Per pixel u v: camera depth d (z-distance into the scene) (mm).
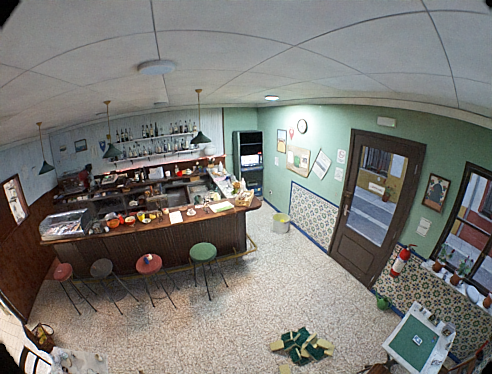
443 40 198
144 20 321
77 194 2709
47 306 1024
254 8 355
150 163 3775
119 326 1383
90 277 1834
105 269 1479
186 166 4173
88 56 389
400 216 1593
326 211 2813
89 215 1772
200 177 4101
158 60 701
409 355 563
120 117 3093
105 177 3172
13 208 1808
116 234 1724
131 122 3264
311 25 432
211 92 2115
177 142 3904
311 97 2495
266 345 1470
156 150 3666
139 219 2009
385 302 1598
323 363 1163
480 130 591
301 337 1486
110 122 3025
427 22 175
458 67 269
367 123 1847
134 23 318
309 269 2594
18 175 1230
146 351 1192
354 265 2305
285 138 3569
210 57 798
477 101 397
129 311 1650
